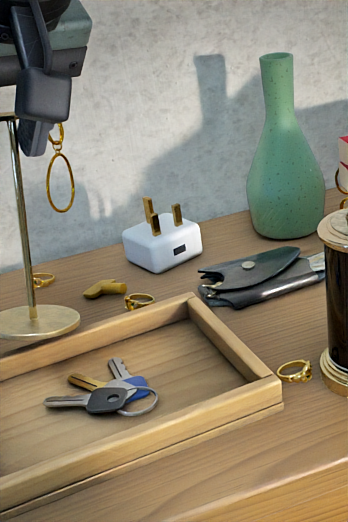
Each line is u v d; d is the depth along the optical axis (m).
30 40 0.312
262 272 0.552
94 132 0.620
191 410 0.415
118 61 0.599
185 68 0.623
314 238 0.628
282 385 0.464
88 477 0.401
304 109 0.685
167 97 0.630
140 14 0.587
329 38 0.660
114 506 0.391
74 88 0.596
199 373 0.472
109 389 0.455
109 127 0.623
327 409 0.441
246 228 0.655
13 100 0.582
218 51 0.627
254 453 0.415
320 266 0.570
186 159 0.665
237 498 0.391
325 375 0.455
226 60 0.634
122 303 0.566
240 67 0.641
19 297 0.589
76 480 0.398
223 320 0.533
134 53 0.601
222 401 0.420
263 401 0.433
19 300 0.585
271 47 0.643
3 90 0.576
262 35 0.635
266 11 0.626
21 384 0.479
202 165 0.673
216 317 0.494
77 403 0.446
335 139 0.714
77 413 0.449
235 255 0.615
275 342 0.504
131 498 0.395
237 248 0.625
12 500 0.385
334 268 0.413
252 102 0.662
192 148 0.662
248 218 0.672
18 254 0.647
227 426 0.429
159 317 0.515
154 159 0.653
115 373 0.477
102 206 0.656
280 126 0.586
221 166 0.681
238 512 0.395
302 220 0.614
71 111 0.604
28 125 0.418
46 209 0.637
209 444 0.425
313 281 0.558
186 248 0.605
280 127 0.586
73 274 0.613
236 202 0.706
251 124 0.672
